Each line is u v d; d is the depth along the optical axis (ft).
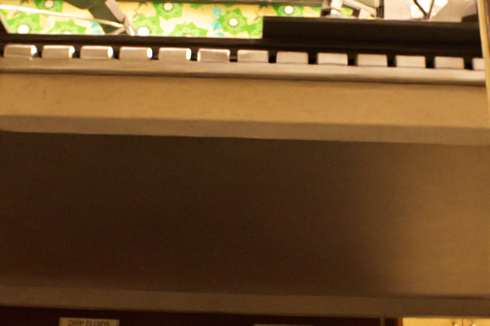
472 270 4.630
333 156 2.761
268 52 2.200
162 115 2.118
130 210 3.526
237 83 2.156
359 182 3.040
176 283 5.286
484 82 2.145
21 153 2.820
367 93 2.150
